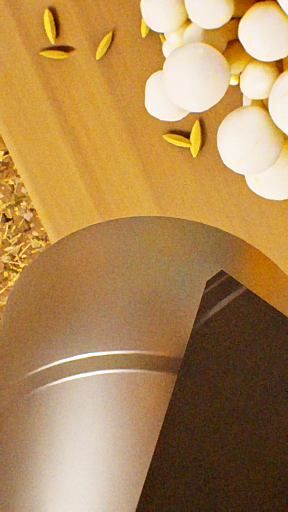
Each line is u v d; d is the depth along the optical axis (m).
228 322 0.077
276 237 0.381
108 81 0.369
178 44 0.324
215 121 0.373
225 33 0.313
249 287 0.102
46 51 0.365
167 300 0.096
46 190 0.377
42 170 0.375
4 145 1.279
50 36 0.363
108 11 0.365
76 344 0.093
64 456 0.084
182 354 0.091
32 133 0.373
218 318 0.080
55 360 0.092
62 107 0.371
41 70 0.368
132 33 0.366
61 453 0.084
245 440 0.055
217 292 0.087
